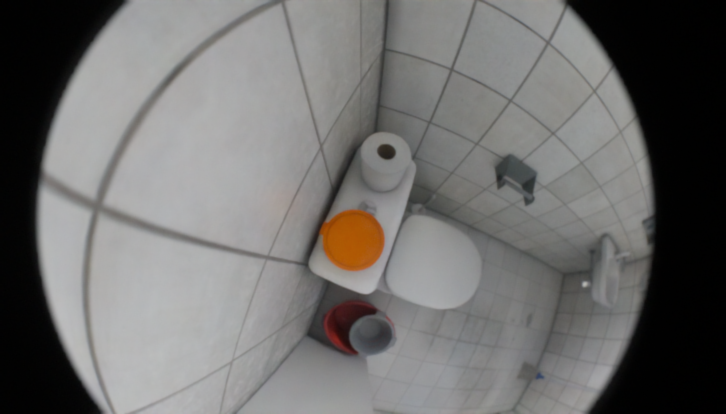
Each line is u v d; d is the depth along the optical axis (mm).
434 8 226
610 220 283
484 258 1177
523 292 1072
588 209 394
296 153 248
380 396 969
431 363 1014
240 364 267
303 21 123
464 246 768
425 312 1118
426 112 579
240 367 269
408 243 785
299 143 245
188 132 90
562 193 475
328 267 448
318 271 448
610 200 240
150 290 86
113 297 51
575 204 450
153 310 88
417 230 797
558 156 371
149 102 53
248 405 321
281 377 536
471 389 903
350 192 492
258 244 237
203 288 150
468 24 225
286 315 484
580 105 168
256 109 142
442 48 330
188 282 128
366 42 285
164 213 92
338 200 489
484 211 976
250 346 297
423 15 259
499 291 1102
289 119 198
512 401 762
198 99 84
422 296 729
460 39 277
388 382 999
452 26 253
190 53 58
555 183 470
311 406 429
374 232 394
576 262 762
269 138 180
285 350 625
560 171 409
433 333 1075
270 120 168
